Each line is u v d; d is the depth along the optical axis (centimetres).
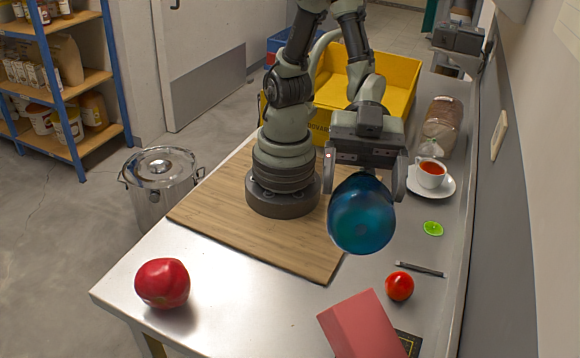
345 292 72.1
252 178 88.7
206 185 94.1
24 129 252.9
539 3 65.0
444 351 55.0
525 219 44.0
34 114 235.5
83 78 221.4
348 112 49.9
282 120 75.7
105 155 258.3
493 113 92.4
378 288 73.1
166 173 184.8
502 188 61.3
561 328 26.2
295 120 76.9
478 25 251.9
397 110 132.1
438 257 80.1
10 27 187.2
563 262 29.6
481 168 89.4
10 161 247.7
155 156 195.5
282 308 68.7
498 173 67.9
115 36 219.8
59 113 201.9
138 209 186.5
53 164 247.2
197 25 265.6
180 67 263.8
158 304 63.3
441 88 155.4
